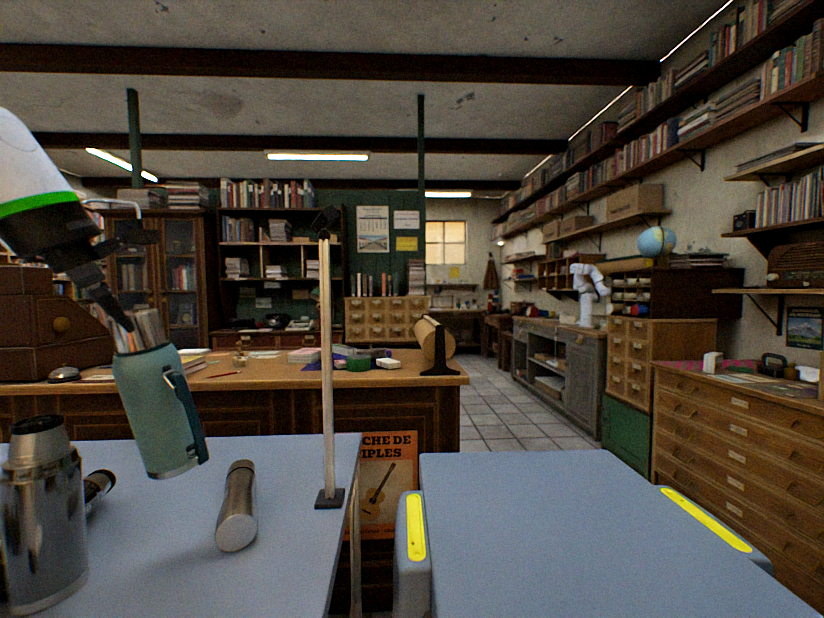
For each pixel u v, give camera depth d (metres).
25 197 0.433
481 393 4.022
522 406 3.563
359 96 3.222
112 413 1.211
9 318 1.177
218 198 3.155
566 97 3.265
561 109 3.482
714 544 0.657
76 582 0.533
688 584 0.569
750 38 1.873
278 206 2.965
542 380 3.871
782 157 1.684
